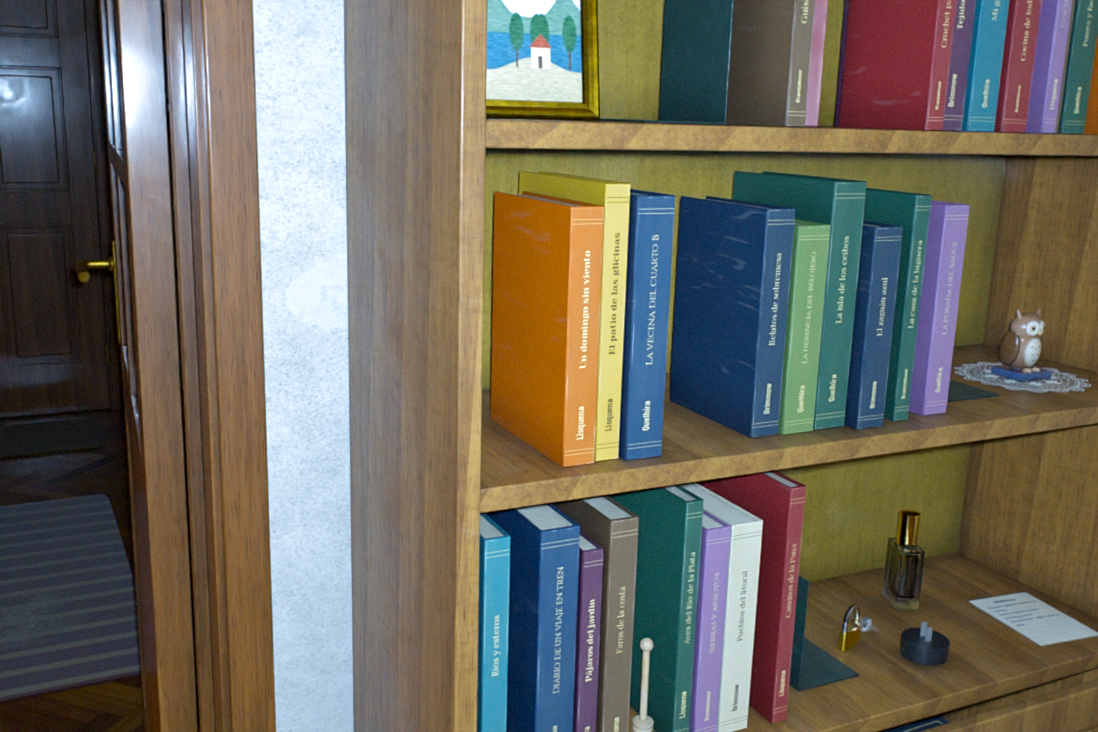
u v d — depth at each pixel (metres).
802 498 1.028
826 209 0.984
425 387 0.871
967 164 1.373
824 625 1.288
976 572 1.453
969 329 1.439
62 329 4.505
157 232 1.112
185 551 1.196
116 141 1.447
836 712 1.100
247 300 1.026
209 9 0.957
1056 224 1.339
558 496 0.871
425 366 0.867
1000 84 1.025
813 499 1.381
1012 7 1.006
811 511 1.384
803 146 0.903
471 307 0.795
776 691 1.068
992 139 0.995
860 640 1.253
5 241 4.348
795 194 1.022
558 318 0.882
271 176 1.024
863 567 1.448
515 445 0.951
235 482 1.060
